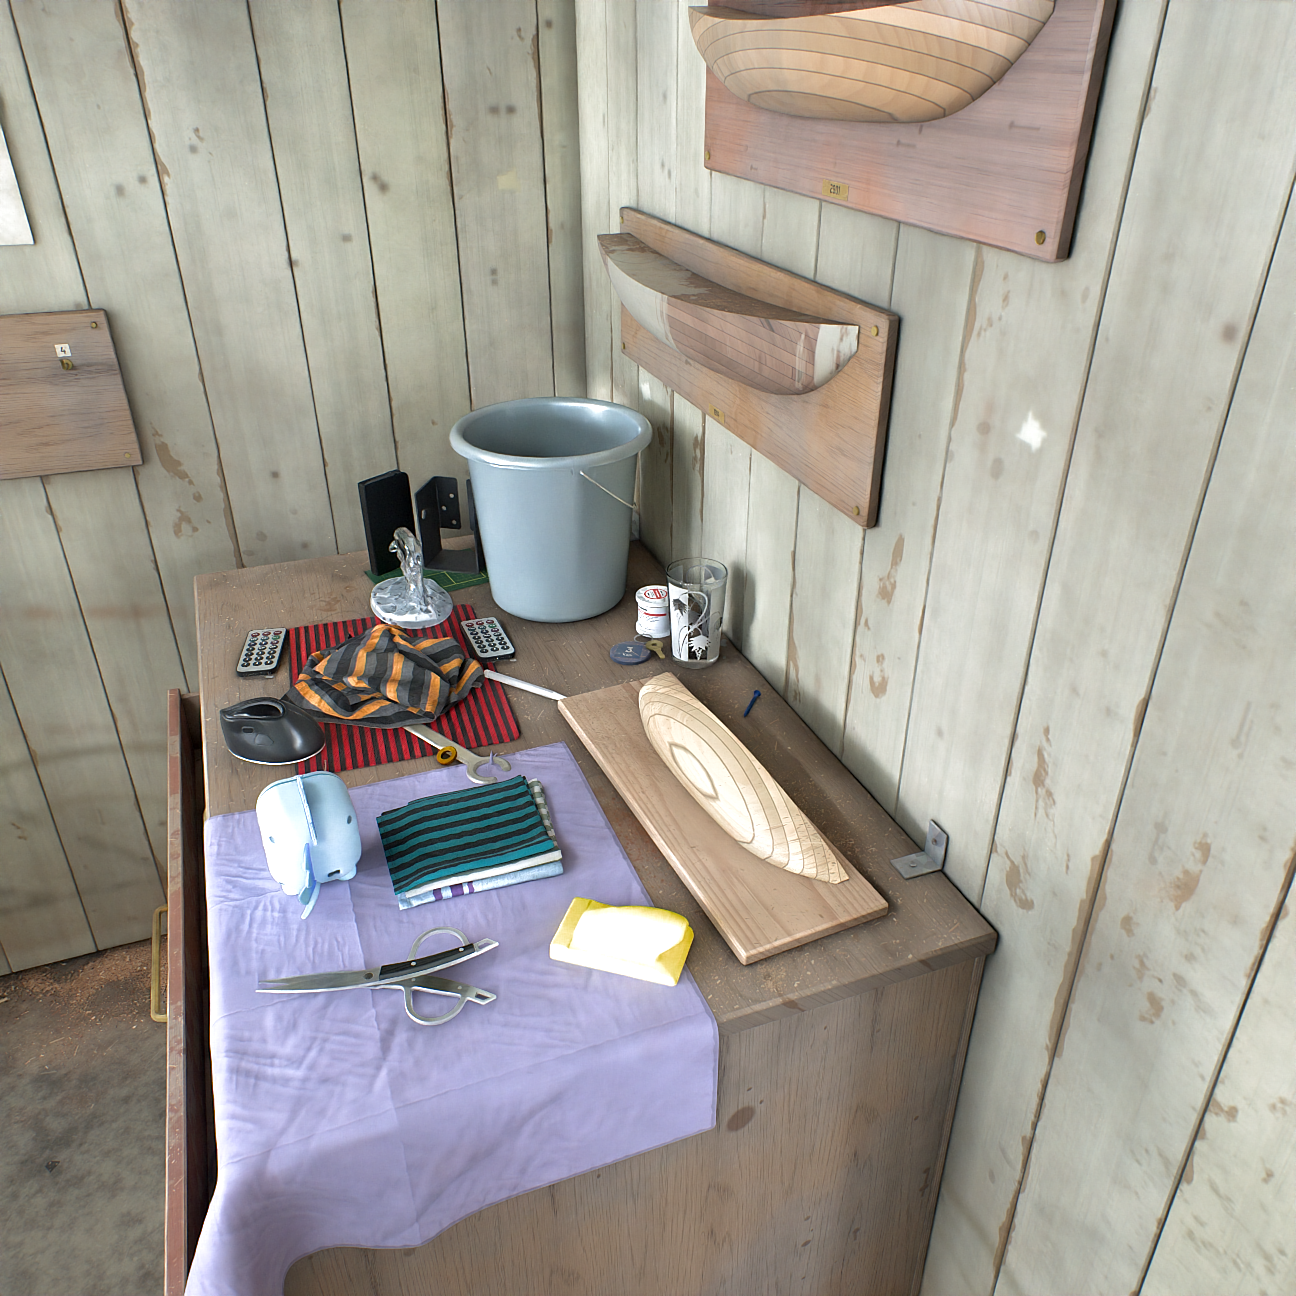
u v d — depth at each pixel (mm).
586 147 1776
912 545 1089
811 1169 1160
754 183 1265
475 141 1750
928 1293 1361
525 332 1921
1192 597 771
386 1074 920
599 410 1653
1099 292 801
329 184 1704
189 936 1356
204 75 1584
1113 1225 988
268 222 1699
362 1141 873
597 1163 991
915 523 1077
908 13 841
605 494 1509
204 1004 1367
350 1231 922
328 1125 878
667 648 1544
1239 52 667
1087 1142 1001
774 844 1123
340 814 1075
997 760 1019
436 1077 917
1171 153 724
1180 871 830
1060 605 900
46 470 1734
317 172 1691
